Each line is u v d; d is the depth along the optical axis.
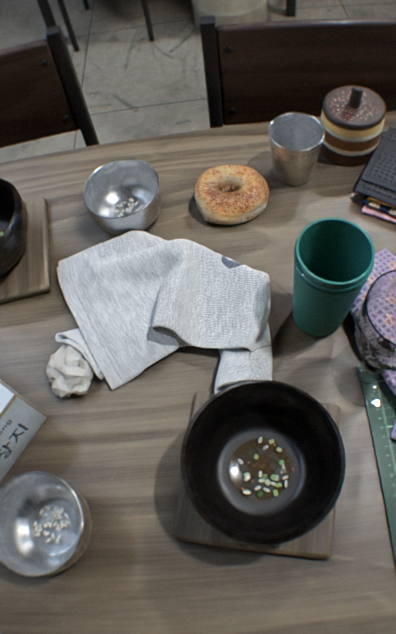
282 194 0.641
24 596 0.449
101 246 0.603
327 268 0.524
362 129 0.589
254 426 0.483
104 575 0.453
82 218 0.660
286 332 0.551
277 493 0.448
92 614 0.437
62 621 0.436
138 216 0.589
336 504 0.462
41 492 0.489
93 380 0.550
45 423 0.533
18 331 0.590
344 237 0.471
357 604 0.416
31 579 0.457
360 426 0.494
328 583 0.428
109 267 0.581
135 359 0.541
